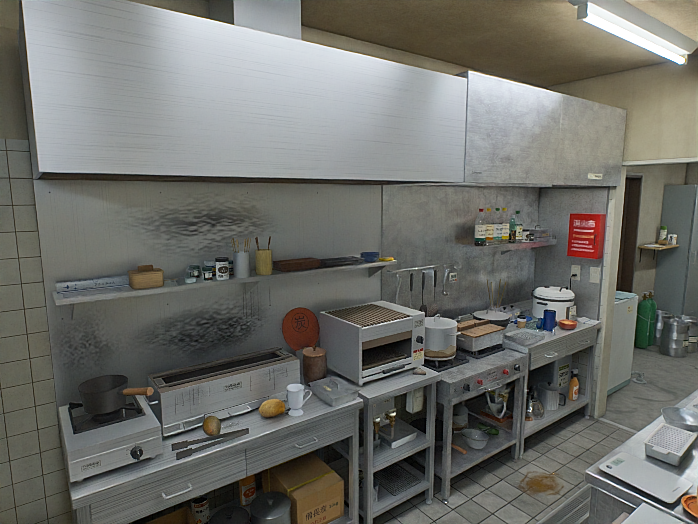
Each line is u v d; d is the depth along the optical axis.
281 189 2.382
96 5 1.263
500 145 2.405
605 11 2.070
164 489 1.651
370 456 2.274
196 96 1.451
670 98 3.009
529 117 2.530
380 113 1.902
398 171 2.000
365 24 2.335
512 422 3.204
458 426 3.044
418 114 2.031
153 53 1.362
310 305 2.577
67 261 1.845
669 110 3.019
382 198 2.799
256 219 2.318
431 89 2.060
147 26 1.344
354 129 1.833
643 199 5.078
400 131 1.979
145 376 2.082
